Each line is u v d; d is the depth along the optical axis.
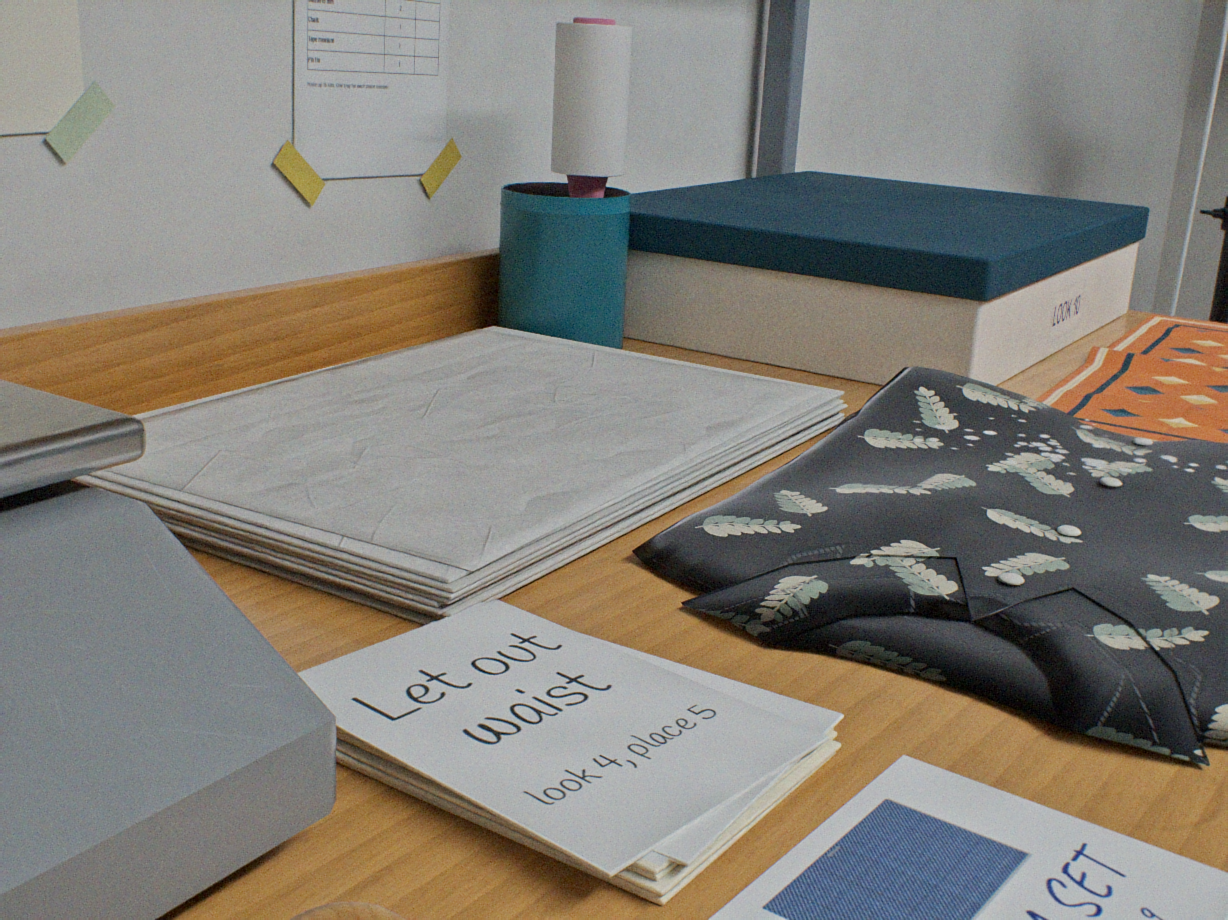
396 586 0.538
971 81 1.901
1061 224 1.070
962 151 1.927
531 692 0.458
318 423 0.715
